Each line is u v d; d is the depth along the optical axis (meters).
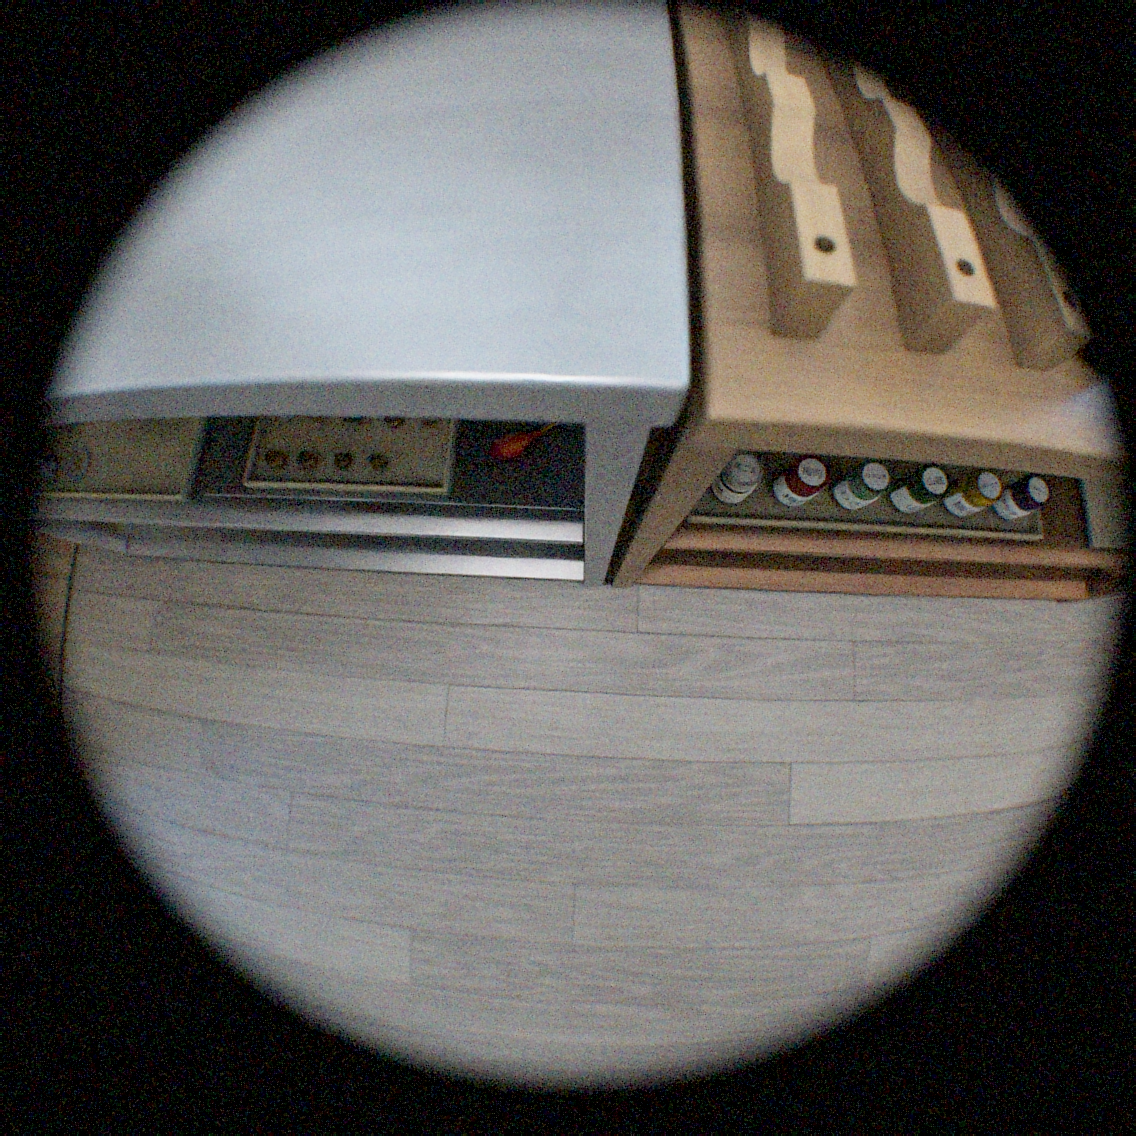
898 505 0.538
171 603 0.983
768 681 0.937
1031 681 0.923
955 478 0.558
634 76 0.214
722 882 0.857
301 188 0.200
